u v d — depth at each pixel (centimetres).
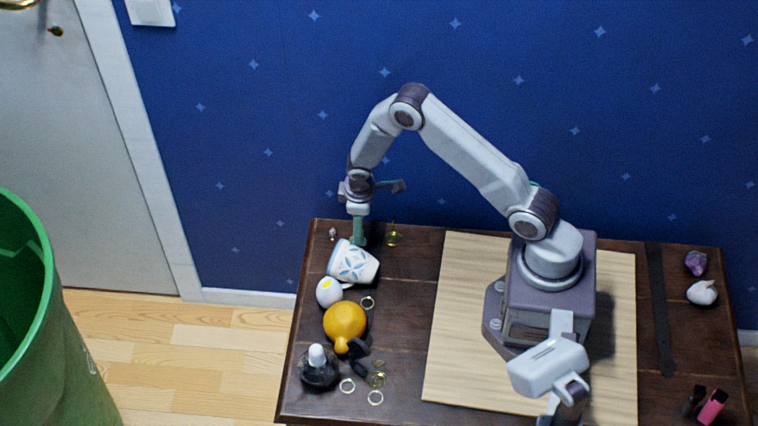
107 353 239.6
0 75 184.4
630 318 185.0
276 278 236.9
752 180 186.8
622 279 191.0
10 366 150.0
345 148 191.7
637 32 158.4
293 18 163.8
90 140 198.5
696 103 170.8
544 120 178.7
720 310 187.3
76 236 230.6
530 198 155.3
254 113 185.7
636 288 190.9
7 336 223.9
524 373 110.8
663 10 154.0
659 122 175.9
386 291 191.2
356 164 168.7
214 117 187.9
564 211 201.6
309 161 196.4
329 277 184.7
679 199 194.2
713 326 184.9
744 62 161.5
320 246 198.8
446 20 160.6
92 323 245.4
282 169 199.6
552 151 185.8
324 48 169.0
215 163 200.3
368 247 198.2
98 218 222.9
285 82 177.4
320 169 198.3
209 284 242.8
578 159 187.0
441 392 175.0
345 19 162.8
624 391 174.7
